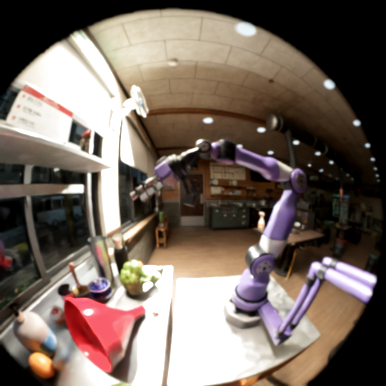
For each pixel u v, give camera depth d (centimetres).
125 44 28.3
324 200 472.8
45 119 21.3
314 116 66.9
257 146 277.5
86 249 88.0
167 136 269.2
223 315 33.3
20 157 15.6
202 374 14.0
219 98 121.6
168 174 28.5
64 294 28.3
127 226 180.3
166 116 181.0
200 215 516.0
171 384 11.8
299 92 45.4
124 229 163.2
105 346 12.9
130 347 22.7
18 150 12.3
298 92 46.6
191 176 489.5
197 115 176.5
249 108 128.5
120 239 58.2
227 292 44.6
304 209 377.6
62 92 26.5
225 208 439.1
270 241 24.9
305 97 46.0
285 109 94.5
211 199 493.6
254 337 21.3
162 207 510.8
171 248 312.6
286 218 22.3
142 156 207.1
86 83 39.5
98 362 14.4
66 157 31.0
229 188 482.0
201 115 175.6
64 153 27.5
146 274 50.8
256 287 25.6
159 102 138.6
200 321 32.3
